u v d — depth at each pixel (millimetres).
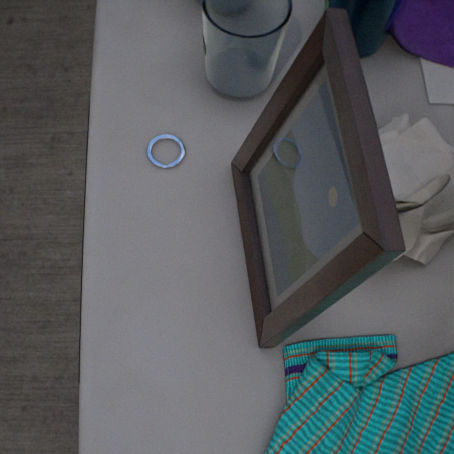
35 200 1427
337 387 553
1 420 1295
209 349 589
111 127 647
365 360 557
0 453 1277
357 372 558
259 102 659
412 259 617
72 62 1527
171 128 649
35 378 1321
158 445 565
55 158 1456
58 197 1430
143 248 613
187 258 612
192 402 576
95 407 572
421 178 588
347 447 557
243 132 649
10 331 1346
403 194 581
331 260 458
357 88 428
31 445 1284
